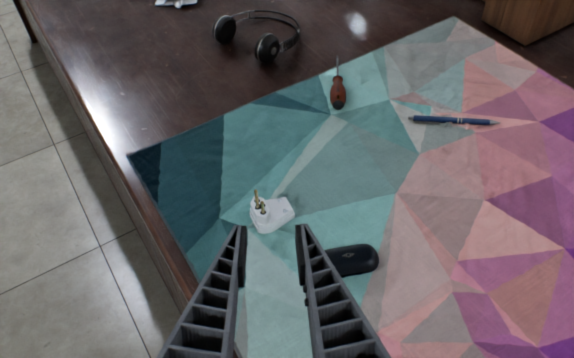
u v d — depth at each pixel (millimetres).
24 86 2377
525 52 950
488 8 989
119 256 1737
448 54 950
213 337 144
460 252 661
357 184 742
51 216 1859
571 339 581
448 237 677
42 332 1560
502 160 767
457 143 794
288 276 643
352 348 138
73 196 1920
